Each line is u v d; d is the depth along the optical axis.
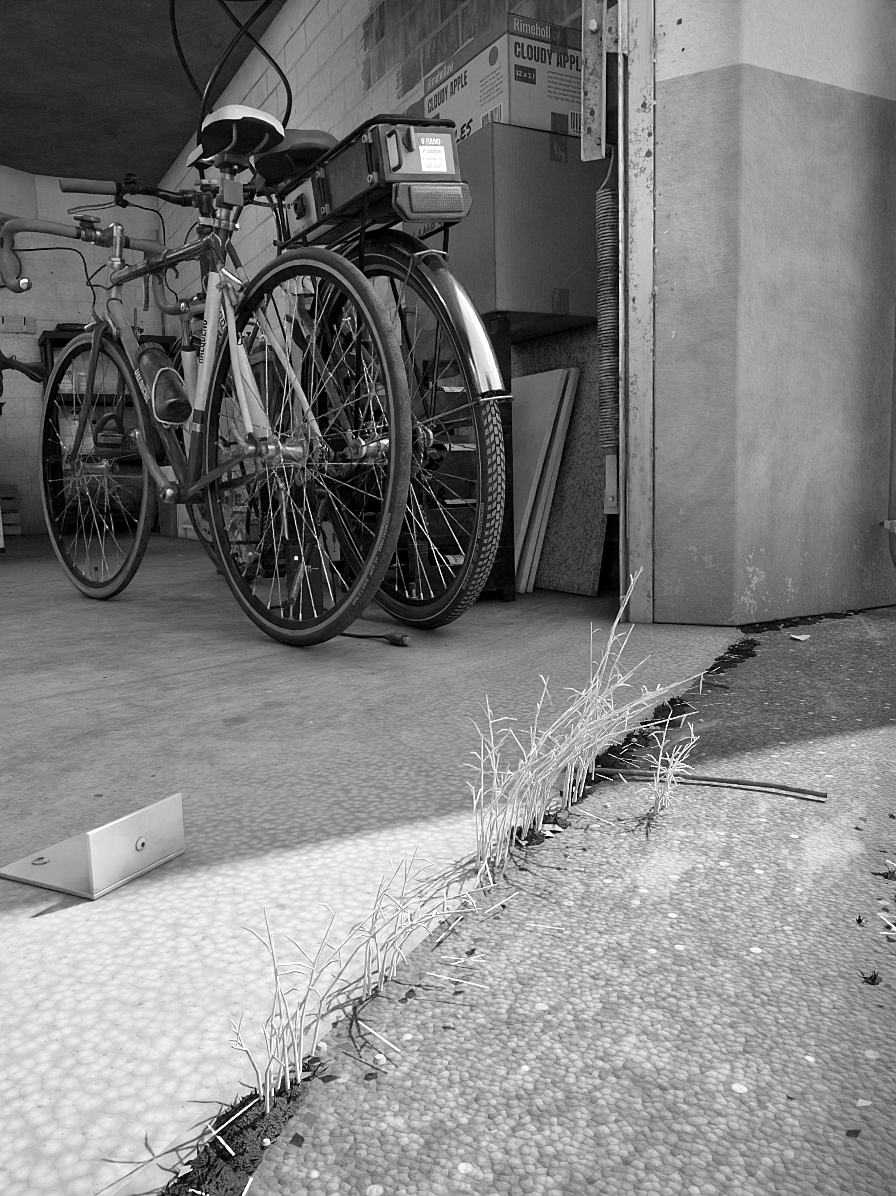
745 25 1.560
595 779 0.868
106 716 1.157
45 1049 0.471
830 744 0.970
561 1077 0.442
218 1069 0.452
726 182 1.600
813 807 0.793
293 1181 0.382
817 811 0.784
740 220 1.599
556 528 2.303
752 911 0.608
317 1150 0.399
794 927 0.587
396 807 0.806
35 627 1.929
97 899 0.641
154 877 0.675
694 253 1.638
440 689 1.254
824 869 0.673
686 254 1.645
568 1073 0.445
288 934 0.584
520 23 2.022
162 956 0.561
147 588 2.617
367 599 1.438
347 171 1.511
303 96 3.800
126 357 2.173
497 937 0.580
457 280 1.441
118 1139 0.405
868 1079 0.442
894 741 0.983
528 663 1.412
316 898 0.633
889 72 1.731
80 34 4.108
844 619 1.755
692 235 1.636
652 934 0.577
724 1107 0.422
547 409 2.241
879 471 1.831
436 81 2.285
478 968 0.545
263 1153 0.400
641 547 1.745
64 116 5.004
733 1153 0.394
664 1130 0.406
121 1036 0.480
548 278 2.076
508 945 0.569
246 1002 0.509
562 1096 0.429
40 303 5.997
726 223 1.608
